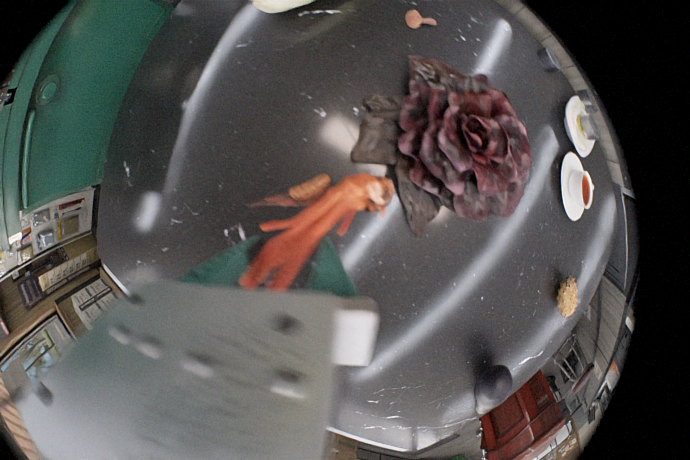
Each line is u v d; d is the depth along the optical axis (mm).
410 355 401
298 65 254
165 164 372
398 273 346
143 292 71
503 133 144
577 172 116
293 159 319
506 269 283
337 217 187
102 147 463
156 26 277
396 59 213
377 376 444
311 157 312
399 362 415
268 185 344
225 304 63
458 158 169
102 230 509
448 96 162
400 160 240
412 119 208
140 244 473
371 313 75
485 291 311
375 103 243
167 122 336
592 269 162
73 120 281
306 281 393
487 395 275
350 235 343
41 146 211
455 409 443
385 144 251
